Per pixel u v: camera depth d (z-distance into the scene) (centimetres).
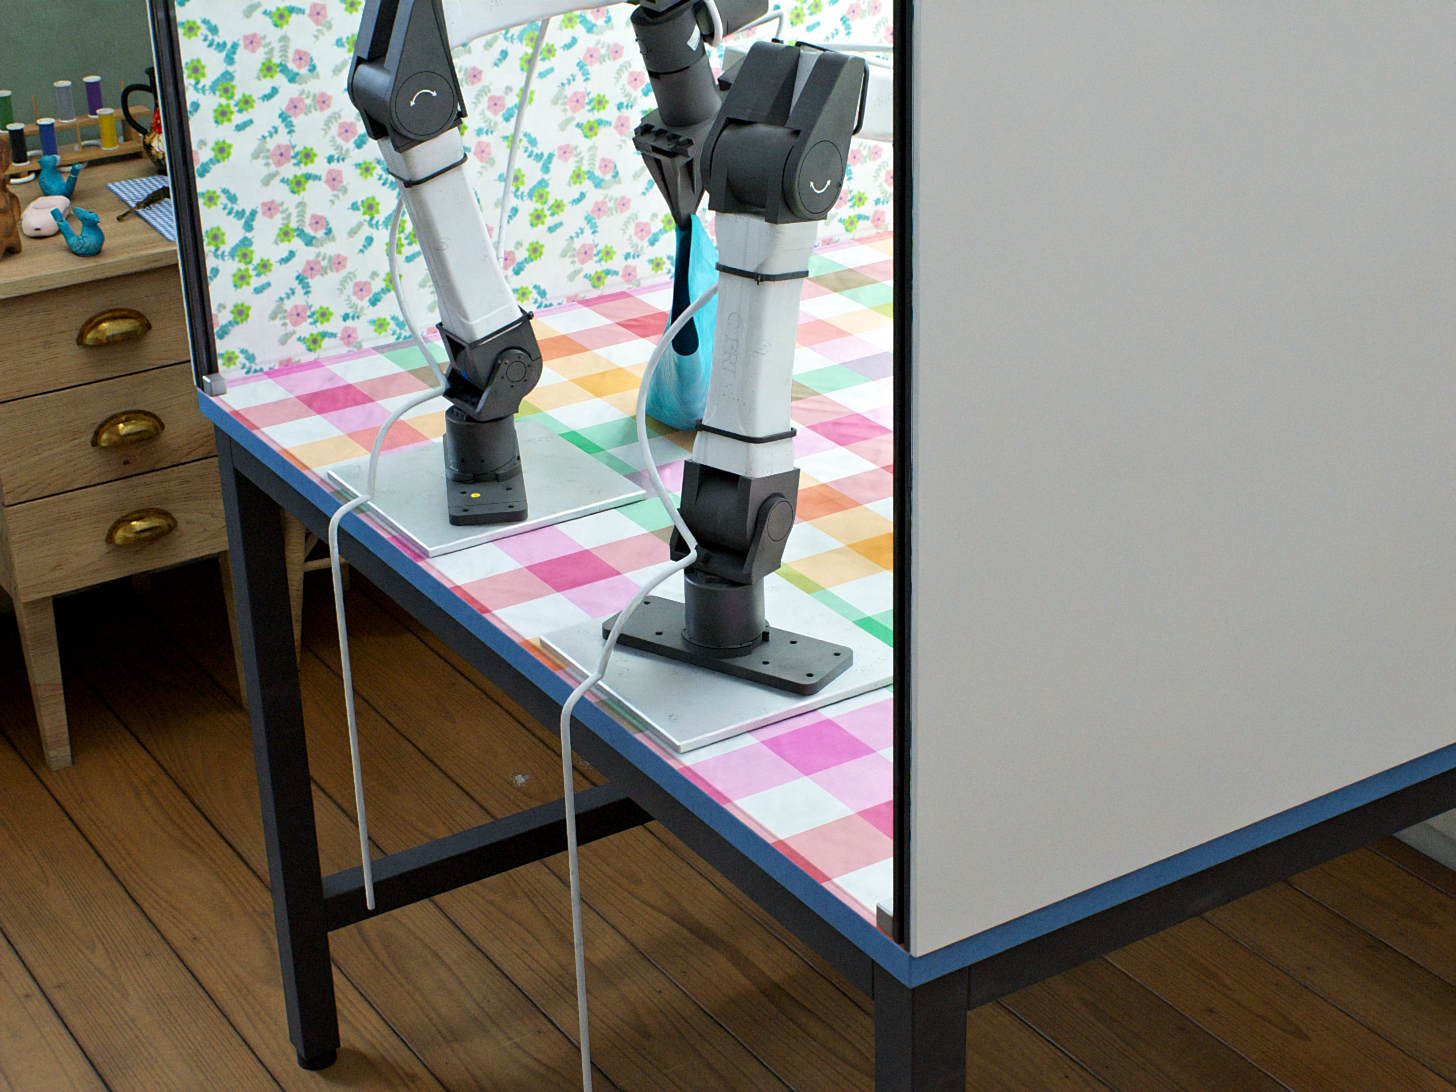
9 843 333.1
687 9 218.4
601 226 273.4
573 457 231.4
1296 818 174.1
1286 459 159.7
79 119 366.6
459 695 368.4
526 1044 289.0
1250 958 301.1
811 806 174.4
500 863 289.4
